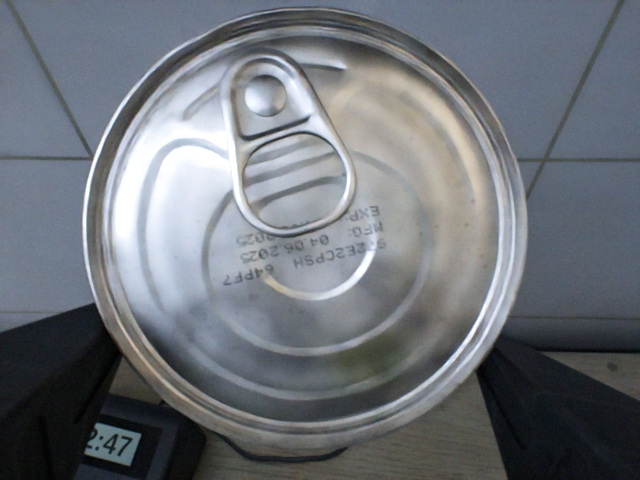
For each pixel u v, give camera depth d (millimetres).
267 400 89
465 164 89
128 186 86
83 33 228
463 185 90
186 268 87
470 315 91
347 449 392
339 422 90
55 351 73
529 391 83
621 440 67
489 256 90
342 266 90
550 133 268
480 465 383
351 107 88
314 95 86
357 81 87
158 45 231
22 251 369
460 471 380
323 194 89
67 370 70
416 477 377
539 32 222
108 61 239
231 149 85
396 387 90
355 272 90
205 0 214
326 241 89
